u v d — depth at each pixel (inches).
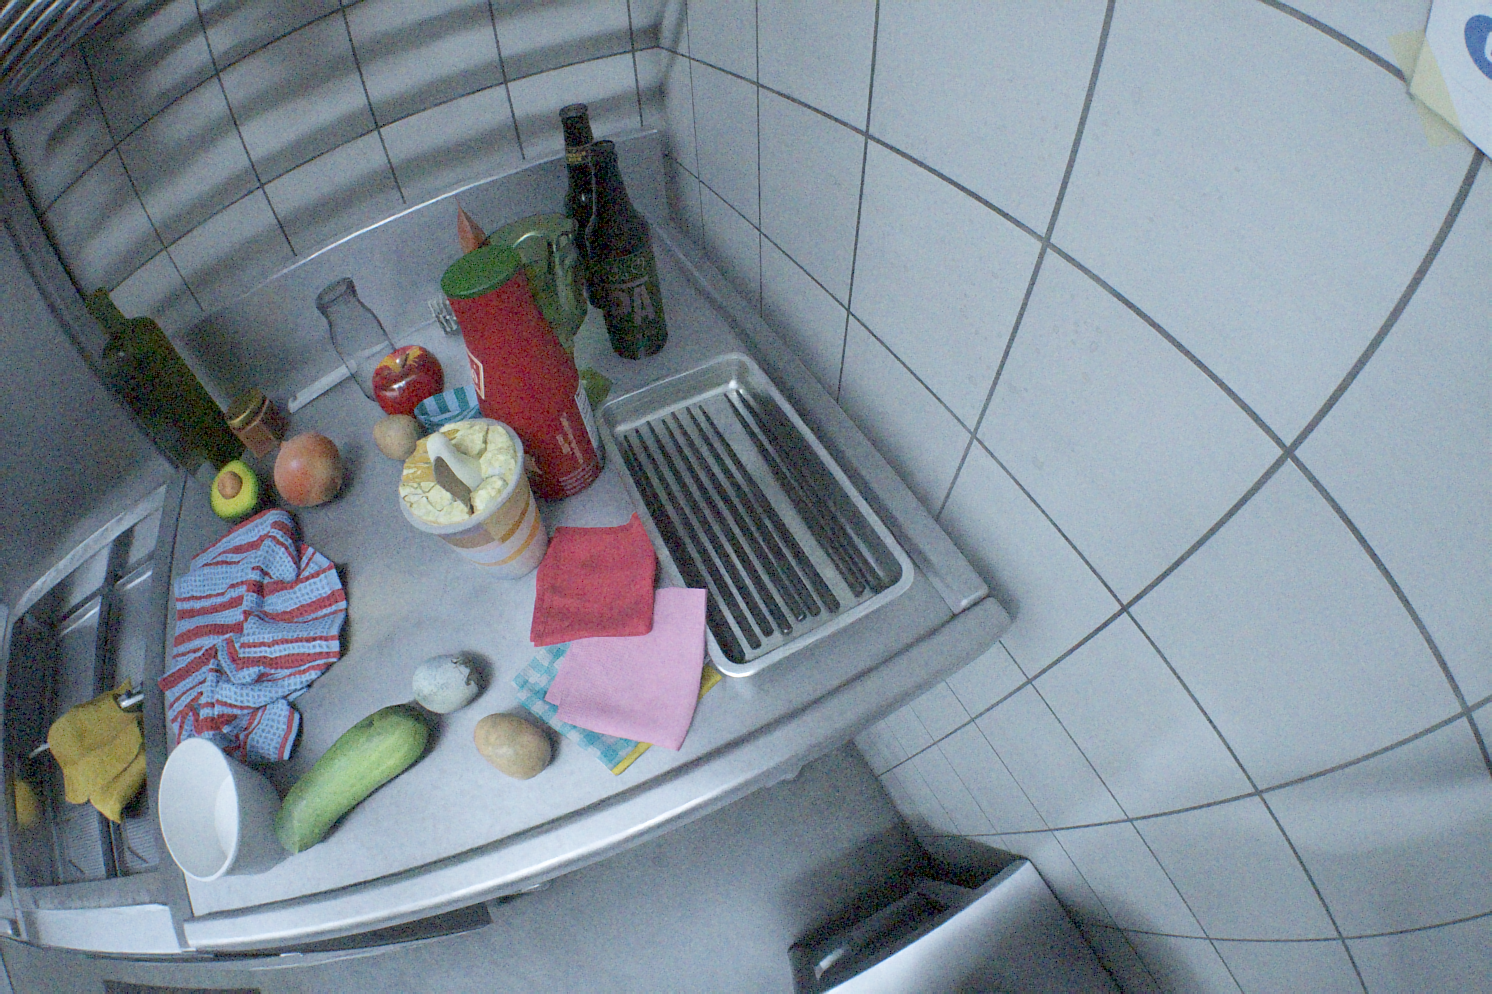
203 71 10.19
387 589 15.62
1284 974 6.58
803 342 21.28
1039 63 7.49
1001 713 18.34
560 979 28.85
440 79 17.17
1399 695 4.81
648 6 19.10
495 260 12.16
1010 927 18.01
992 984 16.36
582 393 16.15
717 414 19.80
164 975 15.69
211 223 14.81
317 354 21.60
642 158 23.97
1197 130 5.72
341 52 13.77
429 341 23.08
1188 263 7.00
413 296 22.80
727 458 18.62
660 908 33.24
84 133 7.31
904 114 11.12
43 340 9.32
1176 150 6.22
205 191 13.70
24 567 12.10
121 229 11.48
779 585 15.57
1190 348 7.63
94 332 12.16
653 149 23.88
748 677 14.41
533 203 22.91
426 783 12.10
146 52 7.53
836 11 10.98
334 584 14.98
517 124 20.60
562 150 22.18
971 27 8.22
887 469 17.46
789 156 16.24
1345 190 4.06
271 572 15.03
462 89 18.04
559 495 17.48
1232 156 5.43
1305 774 6.86
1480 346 2.88
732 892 34.23
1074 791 15.36
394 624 14.91
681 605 13.99
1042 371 11.14
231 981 19.84
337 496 17.80
